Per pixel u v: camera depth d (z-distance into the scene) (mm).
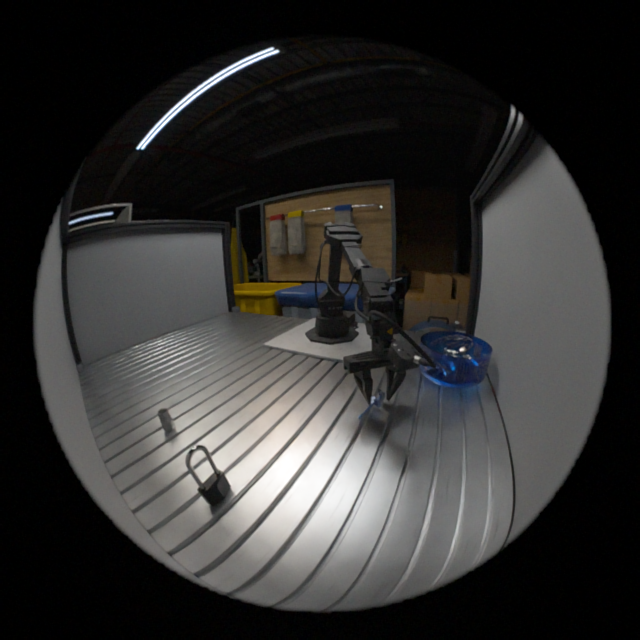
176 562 86
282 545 179
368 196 1848
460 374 460
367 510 232
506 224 410
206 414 439
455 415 403
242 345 840
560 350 184
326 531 203
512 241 385
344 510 235
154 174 2912
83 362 570
